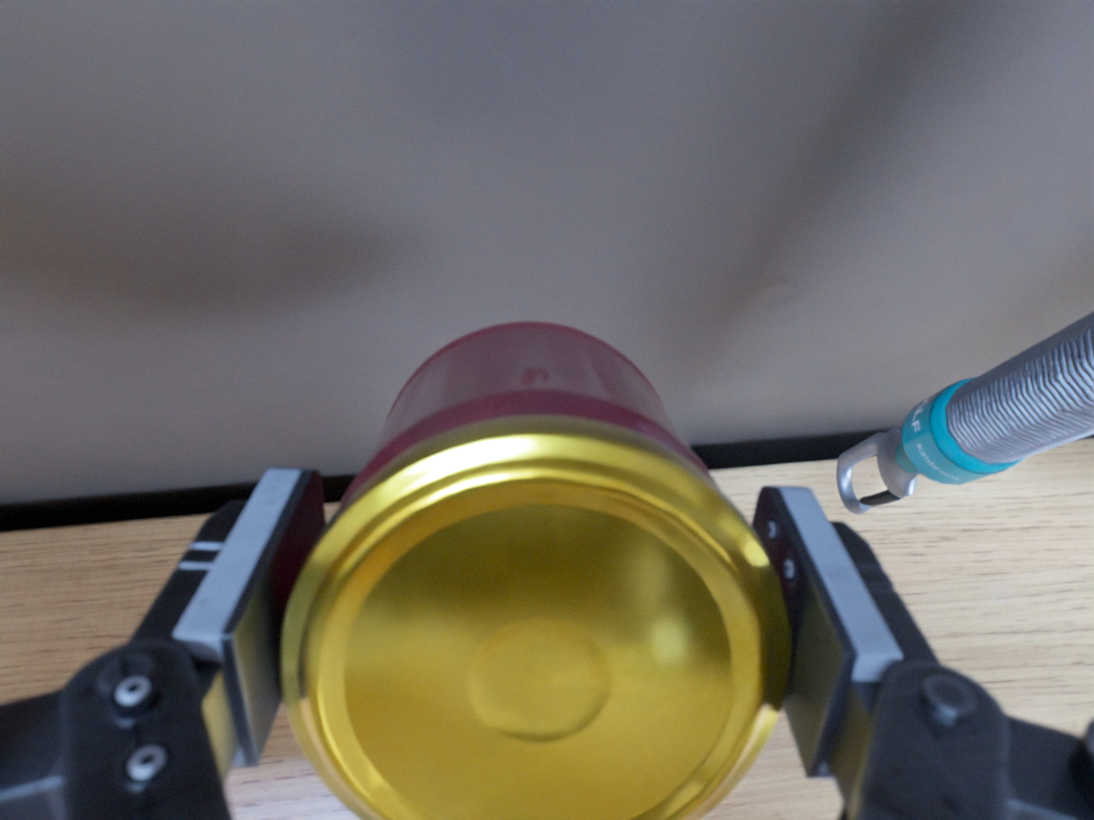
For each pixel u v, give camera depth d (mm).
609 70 136
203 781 70
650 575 98
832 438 464
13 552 415
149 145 145
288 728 393
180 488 433
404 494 94
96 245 177
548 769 106
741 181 176
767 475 435
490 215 180
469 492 93
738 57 136
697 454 474
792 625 106
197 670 87
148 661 80
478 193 170
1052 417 173
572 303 233
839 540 107
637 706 104
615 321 251
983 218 205
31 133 139
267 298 211
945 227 208
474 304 228
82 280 193
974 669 408
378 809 105
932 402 216
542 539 96
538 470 93
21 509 447
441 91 138
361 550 94
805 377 333
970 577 422
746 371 317
